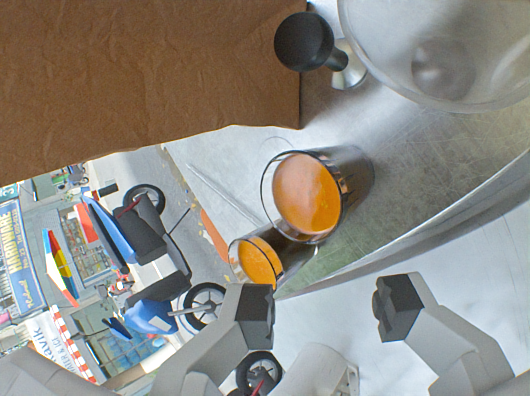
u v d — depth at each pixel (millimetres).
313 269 292
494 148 116
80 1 61
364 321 359
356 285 351
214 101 153
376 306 67
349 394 391
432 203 168
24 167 71
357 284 349
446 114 136
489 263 193
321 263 279
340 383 392
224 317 59
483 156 124
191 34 127
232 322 58
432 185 163
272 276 225
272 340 65
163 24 107
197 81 137
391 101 164
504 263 178
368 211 215
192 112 140
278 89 207
